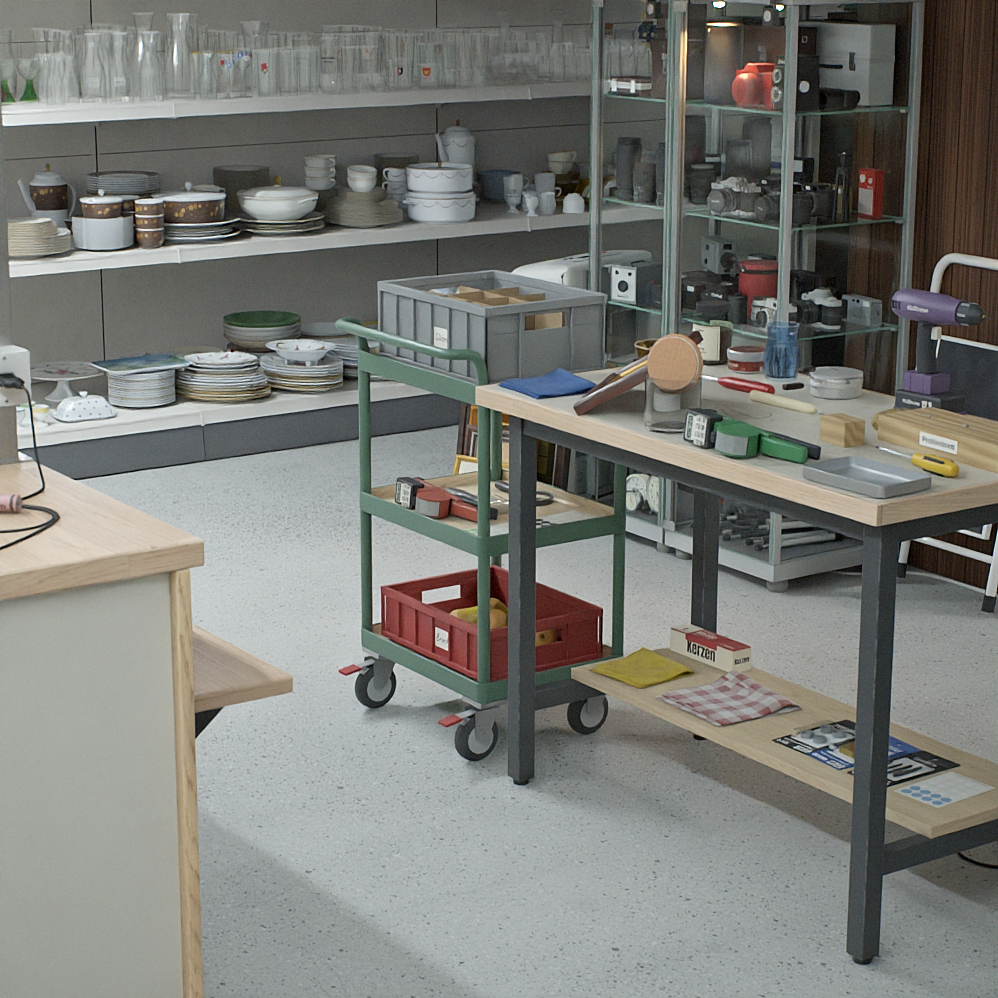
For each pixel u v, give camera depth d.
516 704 4.594
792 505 3.837
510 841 4.364
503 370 4.620
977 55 5.748
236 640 5.552
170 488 6.995
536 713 5.055
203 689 3.110
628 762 4.768
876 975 3.821
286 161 8.080
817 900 4.108
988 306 5.833
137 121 7.733
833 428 3.986
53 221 7.474
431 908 4.072
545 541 4.709
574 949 3.914
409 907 4.076
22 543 2.910
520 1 8.490
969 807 3.965
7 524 2.999
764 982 3.795
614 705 5.107
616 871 4.230
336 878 4.197
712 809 4.521
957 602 5.868
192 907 3.032
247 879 4.191
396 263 8.419
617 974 3.822
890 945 3.931
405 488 4.925
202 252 7.325
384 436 7.685
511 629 4.572
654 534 6.291
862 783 3.782
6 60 7.434
